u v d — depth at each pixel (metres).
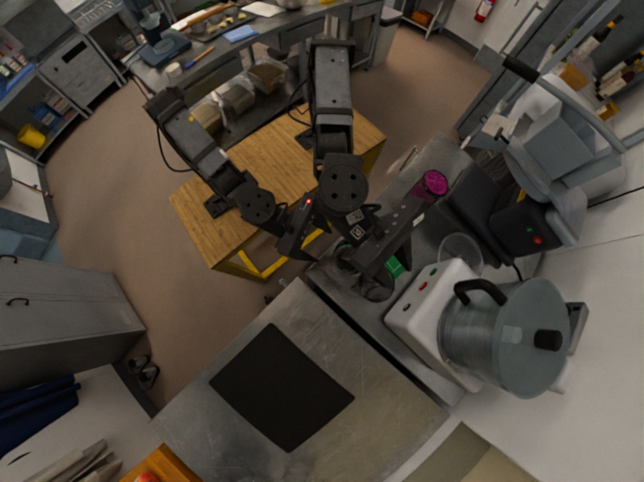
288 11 0.966
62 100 1.637
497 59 1.898
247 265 1.394
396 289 0.606
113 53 1.829
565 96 0.239
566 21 0.523
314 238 1.434
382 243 0.265
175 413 0.524
